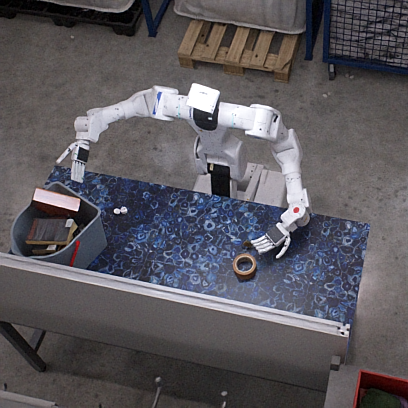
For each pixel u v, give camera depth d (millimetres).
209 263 3076
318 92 4734
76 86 4770
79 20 4979
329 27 4422
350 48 4538
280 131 3029
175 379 3537
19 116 4606
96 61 4916
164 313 2438
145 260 3086
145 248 3123
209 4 4692
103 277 2379
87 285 2384
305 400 3472
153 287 2355
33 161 4380
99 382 3528
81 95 4720
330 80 4802
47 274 2386
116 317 2582
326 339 2301
